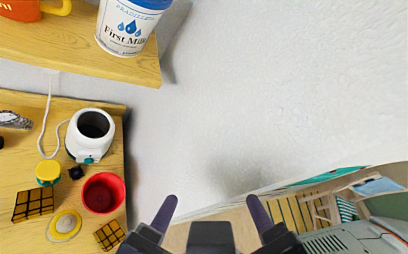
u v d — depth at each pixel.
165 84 0.536
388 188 2.005
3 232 0.475
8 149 0.531
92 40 0.362
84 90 0.627
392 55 0.165
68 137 0.537
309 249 0.324
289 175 0.231
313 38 0.220
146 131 0.621
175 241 1.502
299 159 0.223
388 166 3.023
